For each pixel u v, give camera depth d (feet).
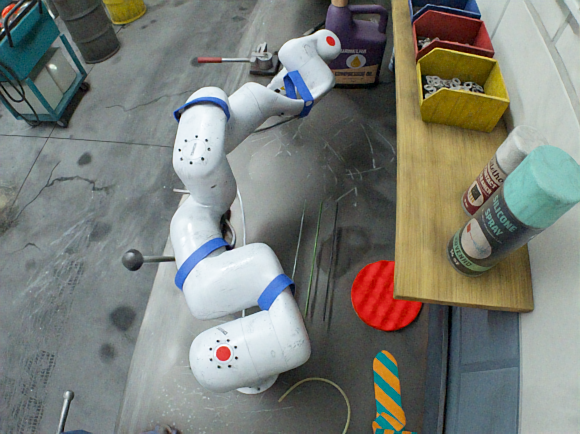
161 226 6.193
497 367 1.516
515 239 1.028
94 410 4.743
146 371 2.355
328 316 2.514
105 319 5.428
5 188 6.752
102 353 5.167
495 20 1.914
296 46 2.244
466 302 1.332
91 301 5.571
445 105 1.638
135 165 6.845
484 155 1.663
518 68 1.634
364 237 2.790
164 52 8.520
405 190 1.579
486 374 1.601
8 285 5.708
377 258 2.705
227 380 1.437
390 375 2.294
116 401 4.821
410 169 1.632
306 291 2.605
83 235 6.155
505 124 1.766
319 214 2.771
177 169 1.701
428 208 1.533
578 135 1.131
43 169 6.929
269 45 3.941
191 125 1.770
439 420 1.890
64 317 5.439
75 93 8.022
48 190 6.663
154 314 2.550
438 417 1.902
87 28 7.589
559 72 1.260
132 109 7.591
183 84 7.886
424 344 2.387
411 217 1.516
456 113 1.667
